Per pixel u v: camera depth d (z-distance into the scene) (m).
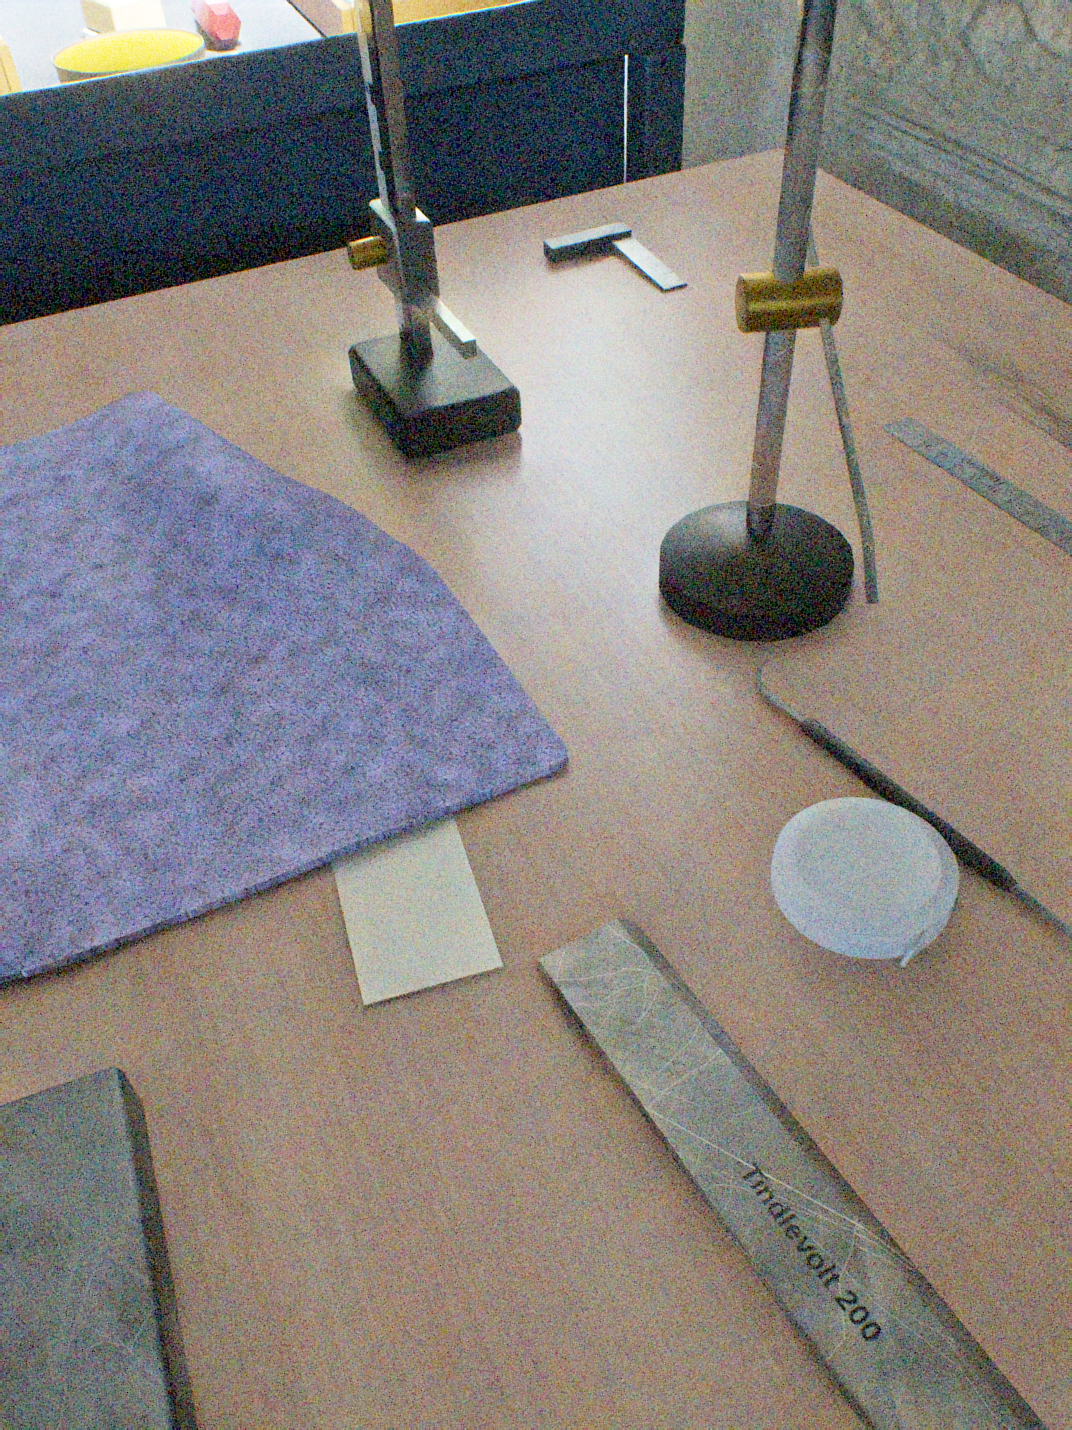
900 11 0.698
